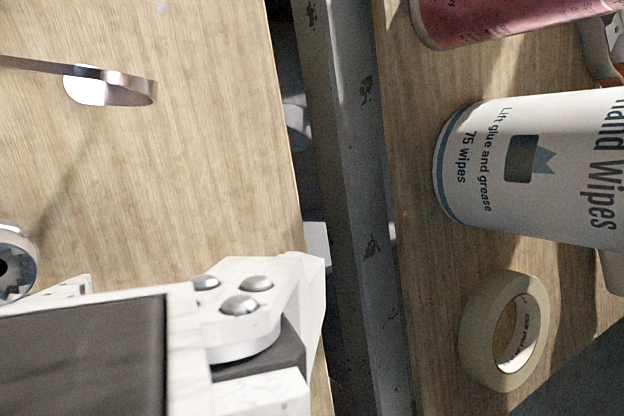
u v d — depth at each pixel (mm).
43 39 205
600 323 597
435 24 318
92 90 215
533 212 307
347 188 336
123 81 186
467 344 411
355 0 314
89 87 215
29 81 203
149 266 244
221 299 74
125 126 228
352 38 317
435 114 360
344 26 312
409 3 326
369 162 343
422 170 360
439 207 379
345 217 347
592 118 277
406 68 334
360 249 350
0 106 199
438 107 361
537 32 425
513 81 414
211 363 68
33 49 203
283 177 285
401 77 333
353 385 412
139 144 233
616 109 271
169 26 234
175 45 237
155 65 232
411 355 397
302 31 325
